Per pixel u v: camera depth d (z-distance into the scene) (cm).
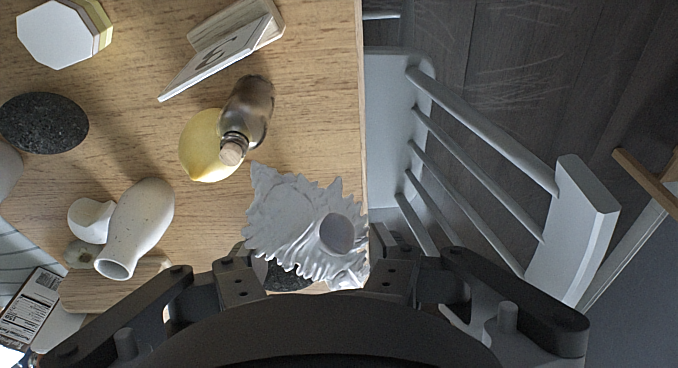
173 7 25.6
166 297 10.6
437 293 12.3
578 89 105.5
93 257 44.3
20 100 28.2
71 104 29.4
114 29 26.7
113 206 39.2
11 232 45.1
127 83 29.9
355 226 15.9
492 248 161.3
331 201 15.1
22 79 29.6
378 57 56.3
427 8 91.5
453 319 11.8
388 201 78.6
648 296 141.4
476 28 94.5
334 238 17.0
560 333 7.3
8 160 33.4
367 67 57.5
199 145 26.4
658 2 86.8
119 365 8.2
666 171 102.3
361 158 35.3
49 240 46.1
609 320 166.5
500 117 113.7
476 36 96.0
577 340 7.2
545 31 93.9
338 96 30.6
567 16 90.8
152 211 33.8
